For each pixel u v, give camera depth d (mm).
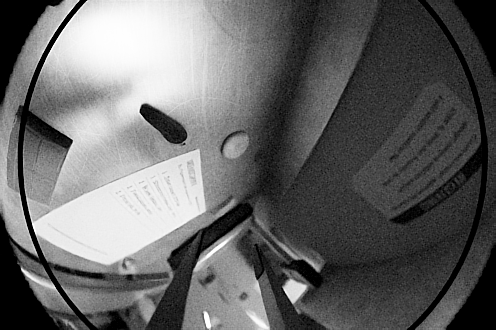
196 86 122
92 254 109
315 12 140
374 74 156
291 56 185
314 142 284
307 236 544
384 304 131
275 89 216
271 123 284
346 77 173
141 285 294
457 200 78
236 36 110
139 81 80
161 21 60
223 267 1469
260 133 278
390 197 213
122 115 85
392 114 162
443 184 107
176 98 115
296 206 507
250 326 958
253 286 1339
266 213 669
